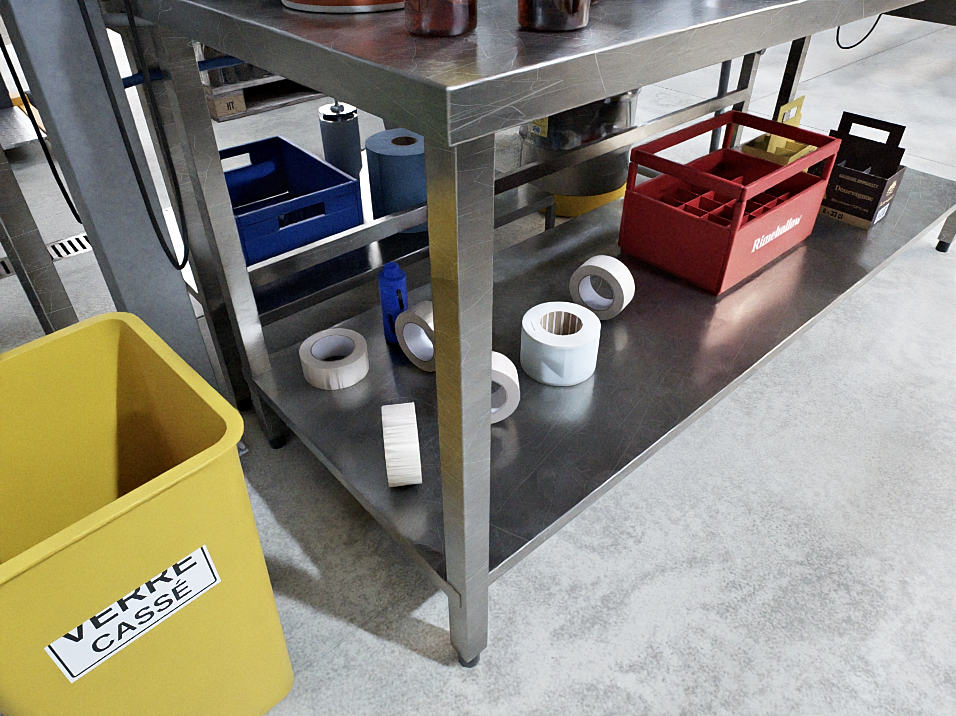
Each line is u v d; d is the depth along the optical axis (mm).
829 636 1010
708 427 1377
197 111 923
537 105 473
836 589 1074
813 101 3115
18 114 2729
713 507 1211
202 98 919
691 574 1101
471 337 597
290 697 945
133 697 705
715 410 1418
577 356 1141
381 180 1576
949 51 3905
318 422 1110
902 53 3856
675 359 1238
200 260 1191
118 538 591
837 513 1197
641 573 1103
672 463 1298
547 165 1705
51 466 820
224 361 1327
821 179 1519
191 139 935
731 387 1192
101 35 845
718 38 585
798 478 1264
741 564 1115
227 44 633
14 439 774
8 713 603
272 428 1294
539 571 1108
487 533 797
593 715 922
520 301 1397
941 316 1693
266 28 562
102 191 934
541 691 950
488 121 449
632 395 1158
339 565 1120
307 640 1013
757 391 1466
